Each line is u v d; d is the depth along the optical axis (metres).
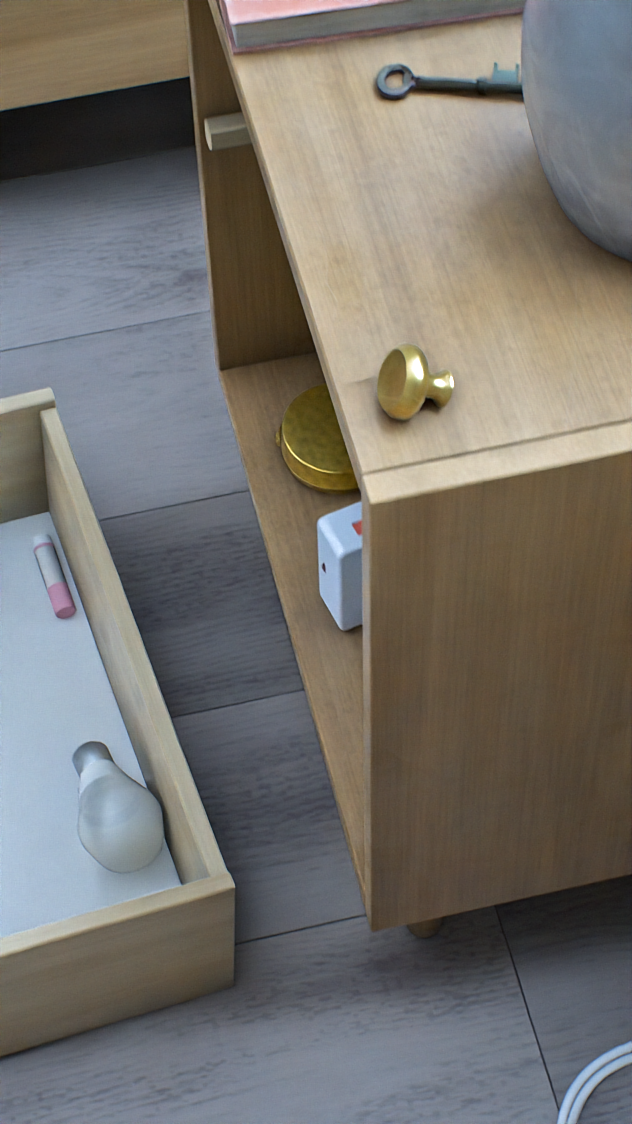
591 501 1.080
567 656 1.187
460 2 1.208
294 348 1.624
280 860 1.567
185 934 1.434
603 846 1.371
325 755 1.446
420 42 1.209
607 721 1.251
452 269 1.119
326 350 1.091
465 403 1.071
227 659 1.660
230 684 1.648
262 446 1.584
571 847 1.363
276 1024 1.500
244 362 1.623
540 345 1.090
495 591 1.122
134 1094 1.475
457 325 1.098
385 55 1.204
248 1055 1.488
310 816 1.586
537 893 1.402
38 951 1.386
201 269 1.873
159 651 1.665
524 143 1.165
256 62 1.203
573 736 1.256
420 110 1.180
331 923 1.540
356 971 1.520
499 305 1.105
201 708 1.637
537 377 1.079
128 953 1.428
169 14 1.699
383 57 1.203
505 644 1.163
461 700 1.198
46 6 1.667
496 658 1.172
